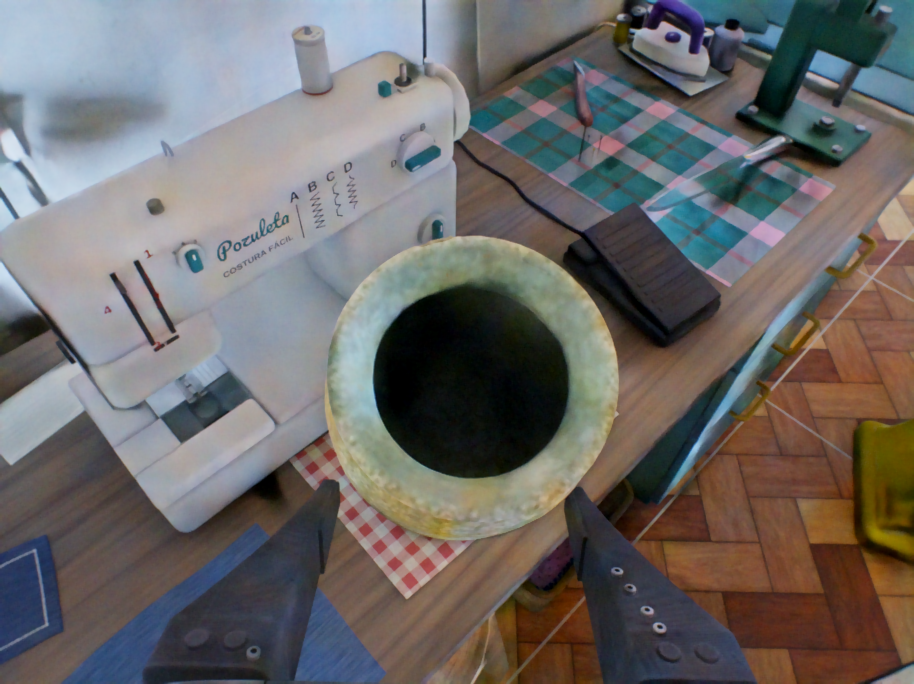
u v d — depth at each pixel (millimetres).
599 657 151
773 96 966
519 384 252
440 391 273
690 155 943
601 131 977
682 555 1349
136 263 422
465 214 865
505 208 872
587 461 142
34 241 423
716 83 1042
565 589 1306
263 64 795
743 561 1342
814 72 1096
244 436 564
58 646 540
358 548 592
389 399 261
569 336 155
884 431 1446
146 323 457
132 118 721
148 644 540
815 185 904
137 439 564
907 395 1591
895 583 1316
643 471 1308
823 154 930
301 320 643
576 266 784
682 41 1054
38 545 590
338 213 529
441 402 272
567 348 157
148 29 677
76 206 444
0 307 742
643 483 1333
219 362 612
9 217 690
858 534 1359
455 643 544
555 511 614
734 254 821
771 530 1382
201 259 451
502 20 1050
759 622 1269
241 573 148
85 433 662
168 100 738
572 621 1269
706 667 125
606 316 759
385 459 142
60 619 552
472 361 262
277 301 658
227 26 735
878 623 1269
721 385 1010
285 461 630
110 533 599
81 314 416
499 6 1026
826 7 856
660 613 138
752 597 1298
